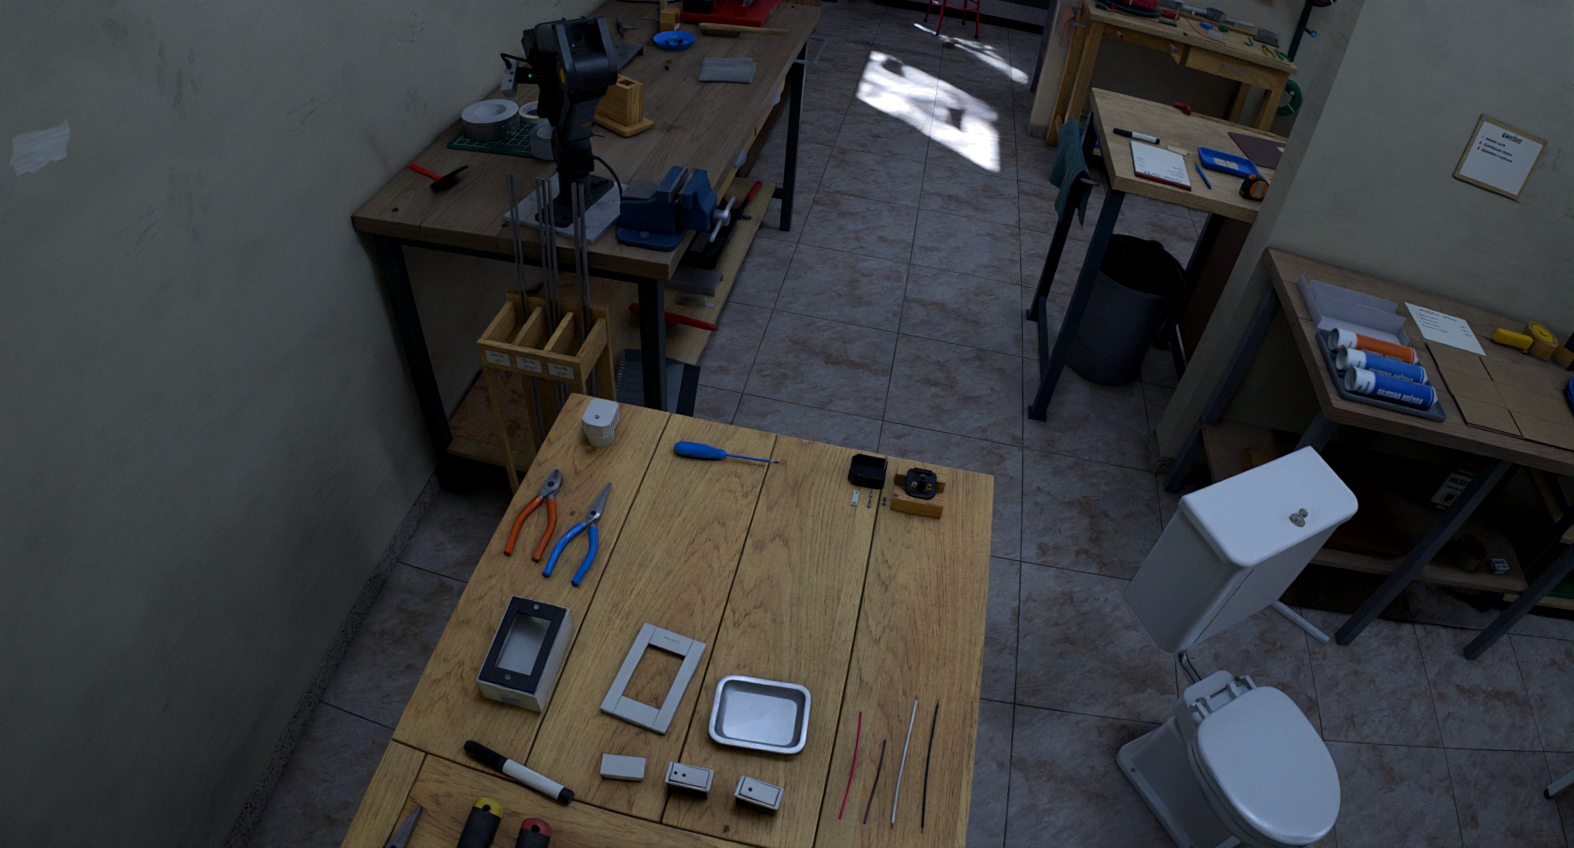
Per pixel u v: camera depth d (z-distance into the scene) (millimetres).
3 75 708
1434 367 1588
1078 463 2466
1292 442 2171
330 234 1512
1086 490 2388
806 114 4062
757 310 2875
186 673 1239
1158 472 2453
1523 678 1912
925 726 922
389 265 1664
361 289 1663
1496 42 1380
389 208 1588
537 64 1495
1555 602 2006
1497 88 1445
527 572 1031
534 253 1544
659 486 1155
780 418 2507
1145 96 3842
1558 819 1564
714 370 2637
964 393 2653
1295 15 3360
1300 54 3479
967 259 3218
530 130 1856
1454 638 2027
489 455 2060
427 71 1710
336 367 1624
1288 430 2244
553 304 1588
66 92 815
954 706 943
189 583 1240
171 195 1066
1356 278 1826
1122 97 2399
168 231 1077
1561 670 1925
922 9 5517
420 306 1927
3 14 679
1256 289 1968
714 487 1162
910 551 1108
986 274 3154
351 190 1548
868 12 5398
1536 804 1606
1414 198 1686
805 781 864
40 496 892
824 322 2856
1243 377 2158
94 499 1000
